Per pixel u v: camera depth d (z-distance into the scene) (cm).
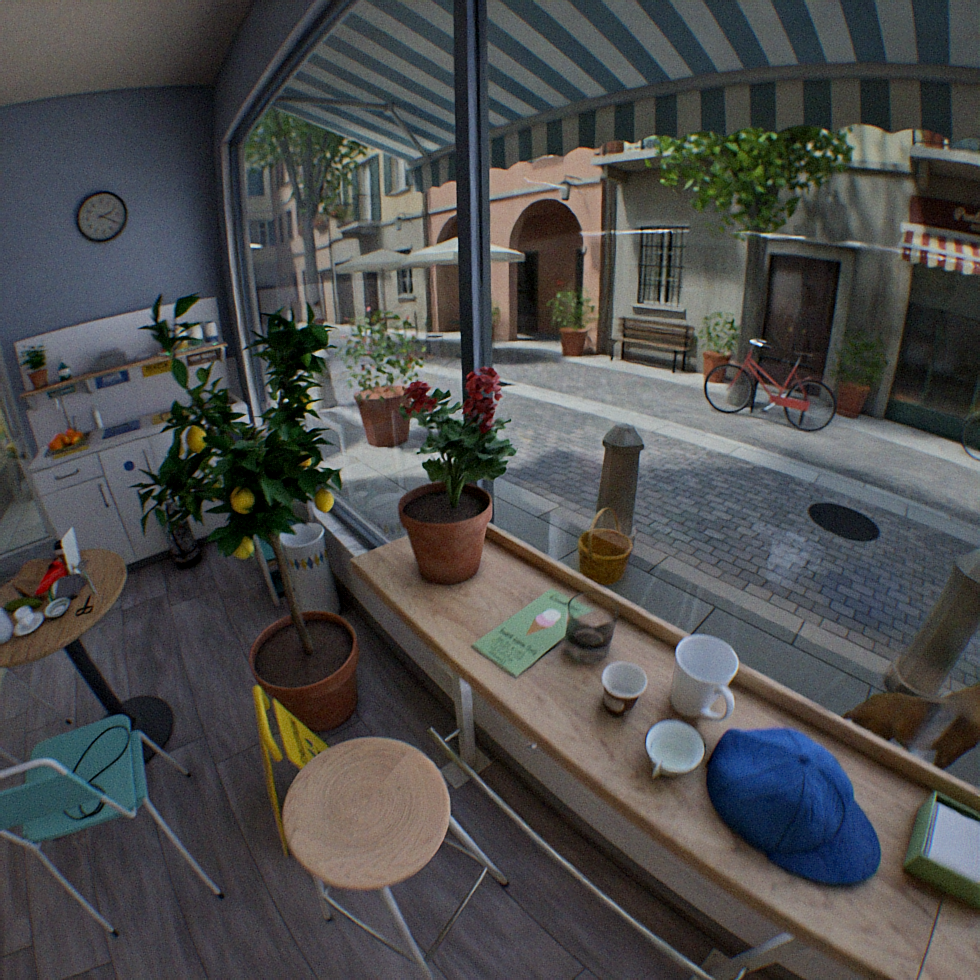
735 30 104.5
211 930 85.3
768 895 33.5
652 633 73.5
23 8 66.9
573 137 203.6
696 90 147.0
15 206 157.9
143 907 85.4
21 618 95.4
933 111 83.2
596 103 180.3
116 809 74.9
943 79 72.7
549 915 99.3
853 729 47.9
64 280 199.2
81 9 86.1
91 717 147.7
